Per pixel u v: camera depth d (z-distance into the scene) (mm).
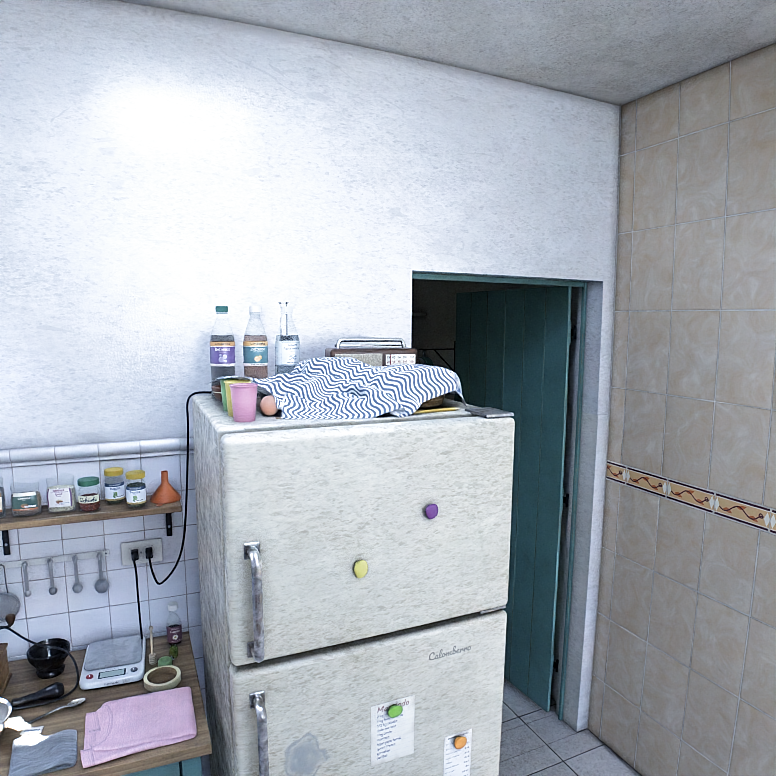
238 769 1104
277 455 1065
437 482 1214
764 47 1680
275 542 1081
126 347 1594
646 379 2179
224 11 1557
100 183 1521
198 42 1580
